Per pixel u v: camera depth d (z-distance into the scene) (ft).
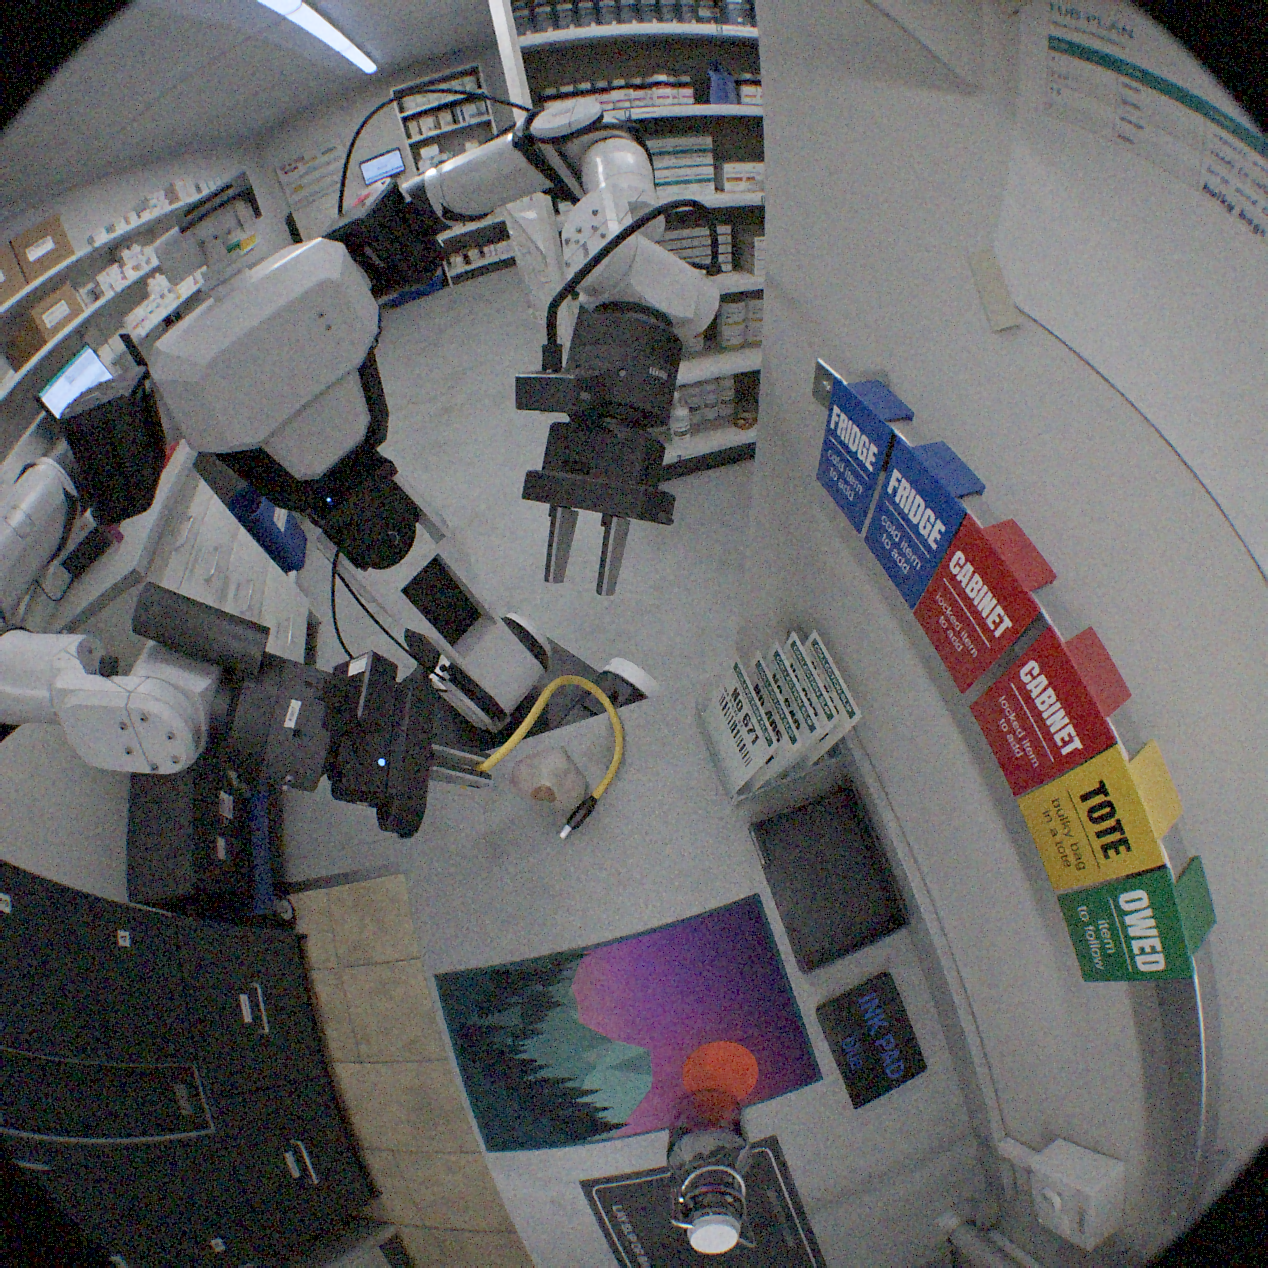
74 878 2.158
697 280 1.113
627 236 0.787
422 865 1.434
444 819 1.508
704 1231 0.404
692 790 1.480
